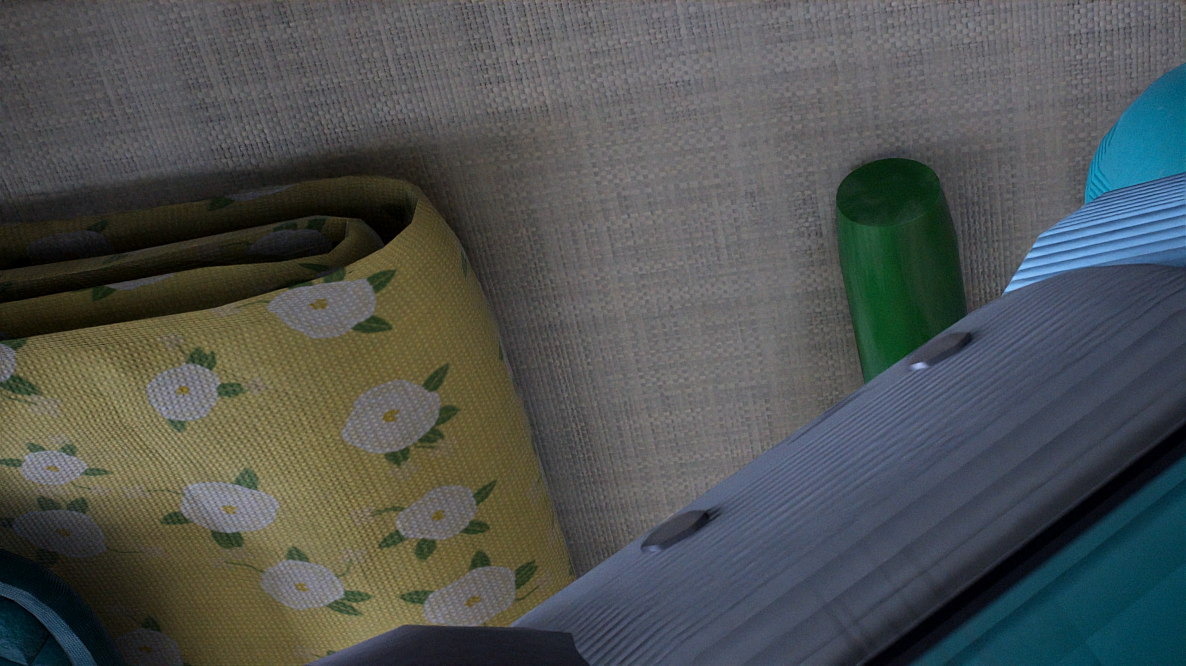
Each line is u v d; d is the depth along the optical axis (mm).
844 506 57
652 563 59
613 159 375
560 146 373
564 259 391
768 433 420
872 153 373
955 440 58
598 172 377
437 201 383
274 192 371
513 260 391
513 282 395
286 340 356
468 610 404
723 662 54
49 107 370
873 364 383
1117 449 58
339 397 364
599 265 392
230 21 357
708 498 64
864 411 63
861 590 55
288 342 356
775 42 358
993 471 57
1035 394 58
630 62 361
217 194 383
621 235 387
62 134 374
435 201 383
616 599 58
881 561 55
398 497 382
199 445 370
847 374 409
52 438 373
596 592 59
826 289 395
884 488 57
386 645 57
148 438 370
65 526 396
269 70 364
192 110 370
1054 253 74
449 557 394
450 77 364
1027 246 387
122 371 360
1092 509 57
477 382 376
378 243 367
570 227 386
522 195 381
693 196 381
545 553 408
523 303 398
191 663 424
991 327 64
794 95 365
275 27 358
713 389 413
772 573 55
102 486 383
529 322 402
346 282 353
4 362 360
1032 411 58
